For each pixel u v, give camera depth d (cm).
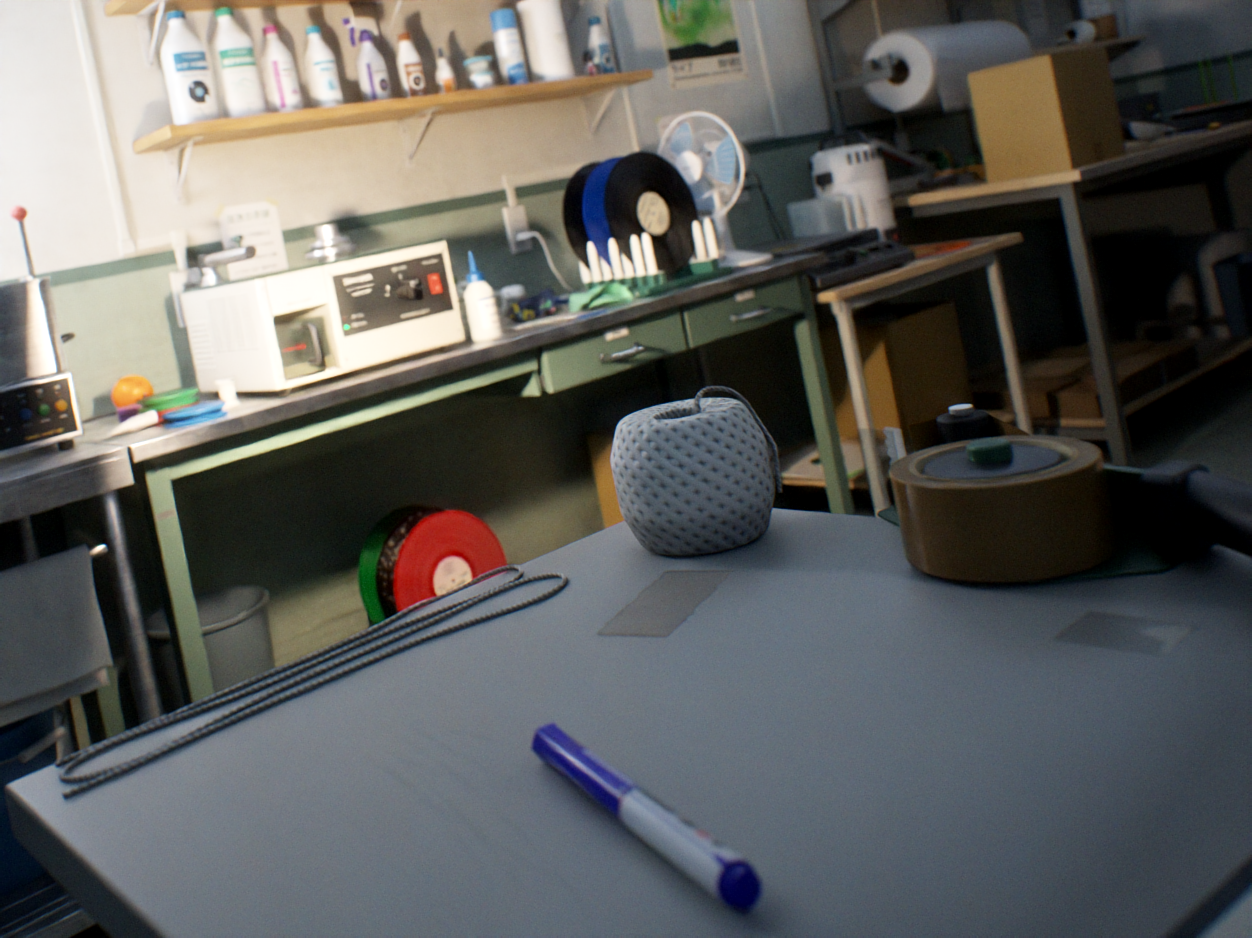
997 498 58.0
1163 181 431.7
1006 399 367.2
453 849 44.5
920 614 57.5
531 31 306.4
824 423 287.6
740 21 373.5
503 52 300.6
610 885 40.1
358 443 278.5
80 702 236.0
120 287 249.7
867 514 355.0
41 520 235.4
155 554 192.0
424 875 43.1
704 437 72.3
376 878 43.5
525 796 47.4
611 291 267.1
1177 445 361.2
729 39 369.3
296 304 213.4
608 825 43.9
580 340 243.7
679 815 40.8
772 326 366.7
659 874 40.1
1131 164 348.8
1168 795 38.8
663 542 73.7
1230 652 47.5
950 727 46.1
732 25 370.9
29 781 59.2
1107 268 489.8
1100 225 452.0
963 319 426.3
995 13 460.8
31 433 192.4
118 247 249.7
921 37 377.4
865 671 52.5
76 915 175.4
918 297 412.1
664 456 72.6
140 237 253.4
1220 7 491.4
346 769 53.2
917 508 61.1
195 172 262.2
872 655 54.0
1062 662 49.6
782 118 380.2
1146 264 509.5
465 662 63.4
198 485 254.9
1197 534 56.6
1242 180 411.5
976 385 383.6
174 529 191.3
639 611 65.8
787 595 63.6
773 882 38.4
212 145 265.2
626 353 244.7
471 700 58.1
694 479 71.9
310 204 278.0
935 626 55.8
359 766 53.2
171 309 255.6
